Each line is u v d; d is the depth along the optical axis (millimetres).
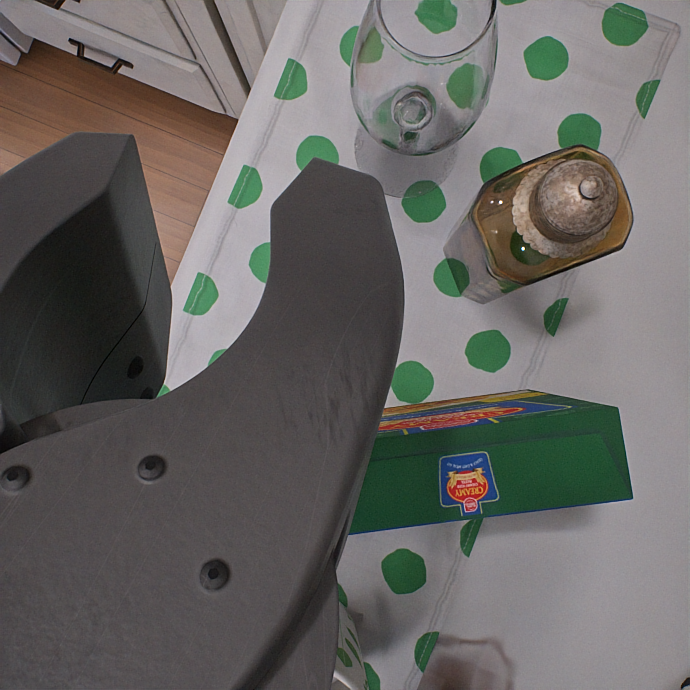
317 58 387
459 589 374
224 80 1034
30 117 1326
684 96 383
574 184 239
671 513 374
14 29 1235
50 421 97
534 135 383
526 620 373
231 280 383
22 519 76
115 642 69
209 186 1313
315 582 79
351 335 97
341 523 89
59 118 1325
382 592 374
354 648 318
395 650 373
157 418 85
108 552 74
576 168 242
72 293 118
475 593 374
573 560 374
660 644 371
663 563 373
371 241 116
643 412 376
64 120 1324
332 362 93
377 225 120
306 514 79
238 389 89
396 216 383
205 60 981
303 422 87
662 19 384
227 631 71
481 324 379
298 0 391
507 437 247
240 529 77
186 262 388
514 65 385
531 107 383
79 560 74
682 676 370
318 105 386
